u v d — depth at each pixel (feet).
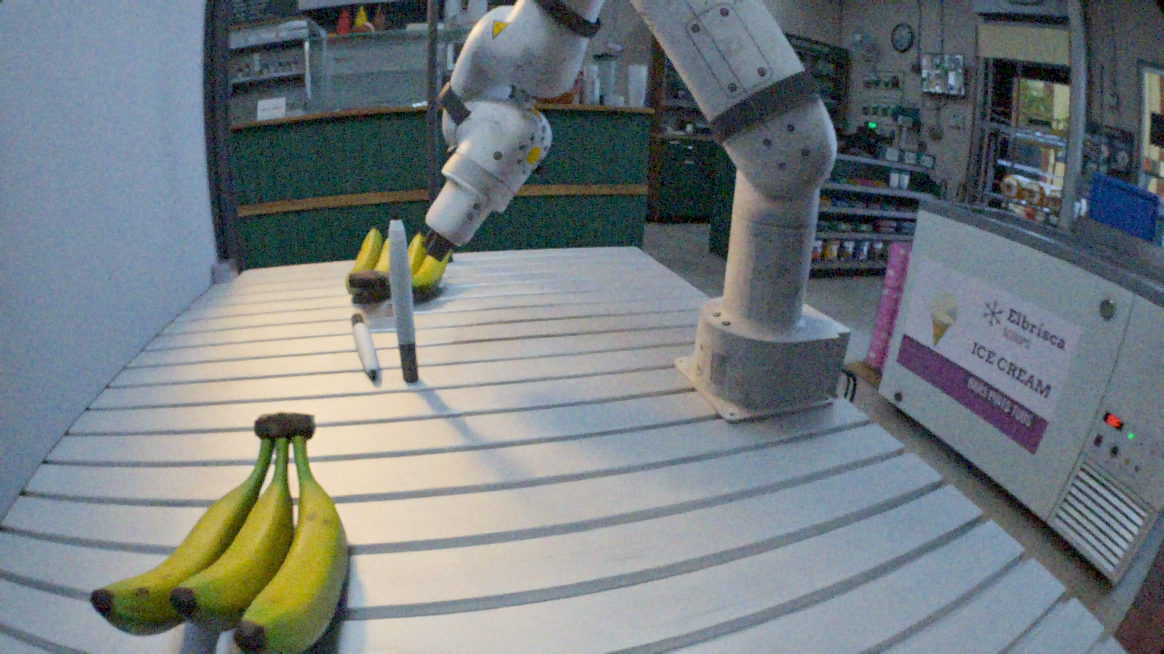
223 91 2.368
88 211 1.356
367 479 1.210
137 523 0.919
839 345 1.558
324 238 7.624
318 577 0.758
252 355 1.809
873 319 9.335
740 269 1.513
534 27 1.421
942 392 5.058
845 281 11.716
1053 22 7.986
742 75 1.010
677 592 0.930
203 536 0.808
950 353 4.924
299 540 0.839
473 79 1.625
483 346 1.963
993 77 10.873
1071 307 3.347
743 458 1.343
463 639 0.813
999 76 10.823
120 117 1.501
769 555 1.012
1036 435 3.770
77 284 1.306
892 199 12.468
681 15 1.007
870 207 11.672
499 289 2.592
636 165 8.534
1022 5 8.538
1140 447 2.514
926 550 1.005
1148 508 2.317
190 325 2.062
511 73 1.526
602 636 0.834
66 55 1.009
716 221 13.168
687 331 2.155
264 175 6.966
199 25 2.089
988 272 4.327
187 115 2.156
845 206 11.450
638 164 8.535
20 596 0.563
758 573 0.966
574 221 8.639
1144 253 3.547
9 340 0.897
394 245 1.498
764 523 1.106
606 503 1.179
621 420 1.516
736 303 1.552
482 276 2.790
